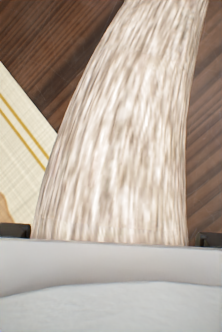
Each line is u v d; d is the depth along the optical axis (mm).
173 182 104
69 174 106
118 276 59
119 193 101
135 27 112
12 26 387
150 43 109
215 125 325
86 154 105
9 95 387
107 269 62
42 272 59
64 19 369
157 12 112
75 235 102
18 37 385
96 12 359
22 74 384
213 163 325
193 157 331
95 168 104
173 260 67
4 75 389
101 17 357
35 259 64
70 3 367
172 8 112
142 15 113
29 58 381
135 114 104
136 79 107
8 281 56
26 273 59
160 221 100
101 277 59
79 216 103
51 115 374
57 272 60
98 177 103
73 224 103
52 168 112
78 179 105
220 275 62
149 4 114
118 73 109
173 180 104
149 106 105
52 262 63
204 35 328
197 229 330
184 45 110
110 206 101
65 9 369
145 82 106
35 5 379
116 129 104
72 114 112
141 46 110
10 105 387
